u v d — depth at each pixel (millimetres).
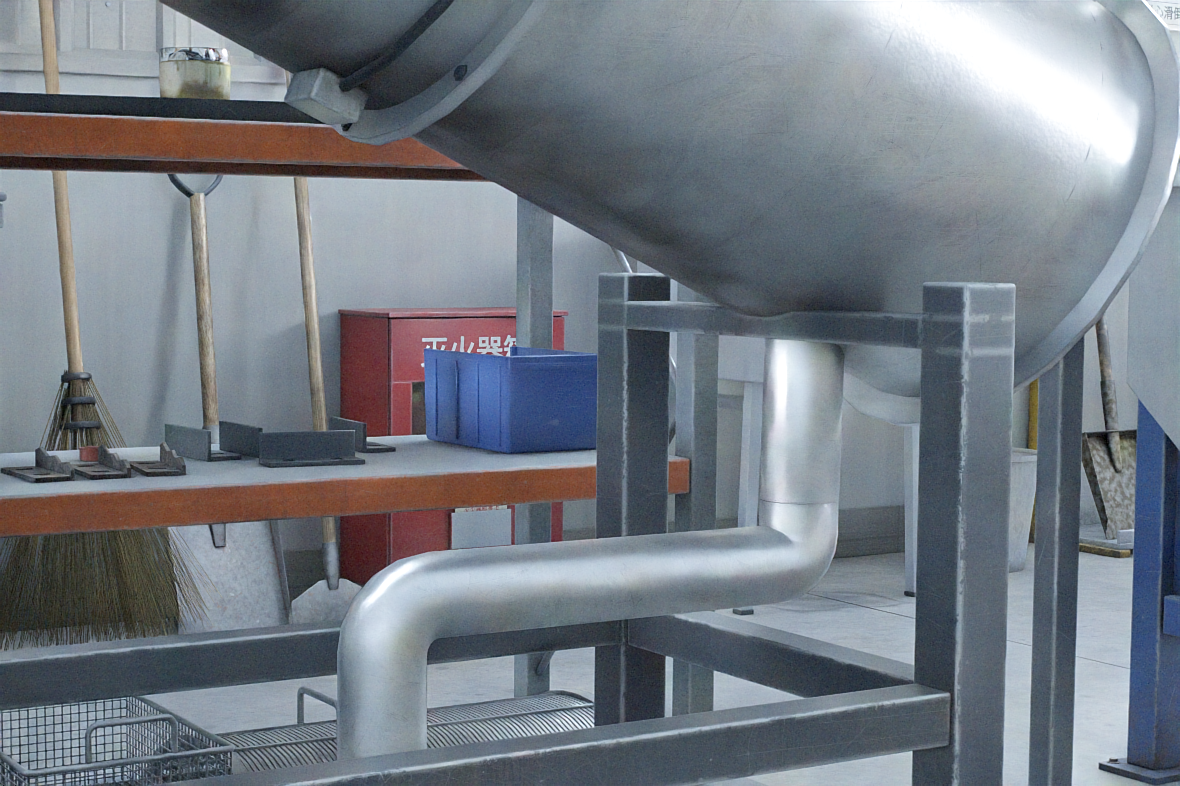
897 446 5611
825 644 2044
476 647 2193
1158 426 3195
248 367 4609
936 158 1878
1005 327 1822
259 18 1699
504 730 2686
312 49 1728
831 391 2057
